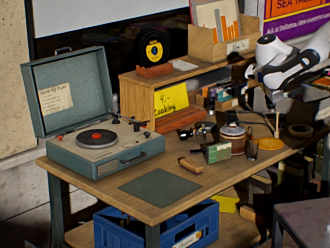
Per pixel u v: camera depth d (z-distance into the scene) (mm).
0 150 2683
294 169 2730
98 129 2398
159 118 2661
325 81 3524
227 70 3911
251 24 2926
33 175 2833
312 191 2849
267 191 2570
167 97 2714
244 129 2396
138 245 2224
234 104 2883
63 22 3044
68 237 2526
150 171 2272
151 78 2516
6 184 2739
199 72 2626
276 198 2726
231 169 2283
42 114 2393
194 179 2210
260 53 2210
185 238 2337
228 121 2496
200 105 2917
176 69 2636
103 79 2560
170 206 2032
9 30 2557
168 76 2545
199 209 2524
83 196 3094
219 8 2860
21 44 2616
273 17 4292
